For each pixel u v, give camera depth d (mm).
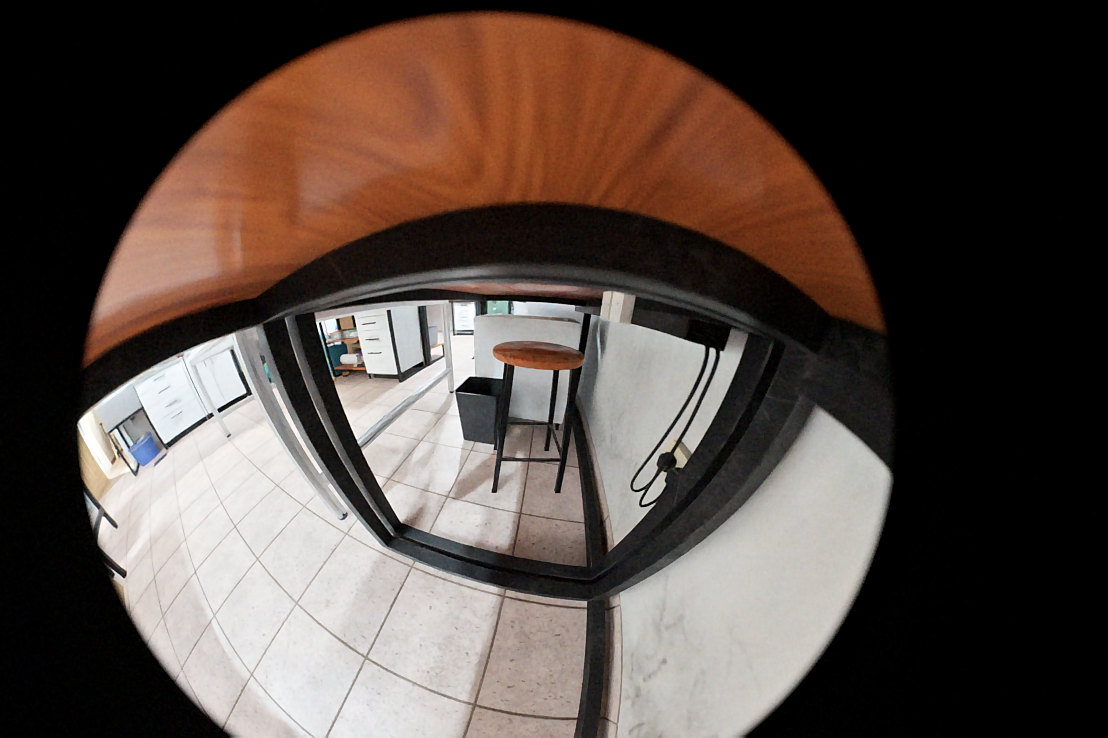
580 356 543
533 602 433
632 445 536
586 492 714
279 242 67
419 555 514
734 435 149
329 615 338
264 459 845
